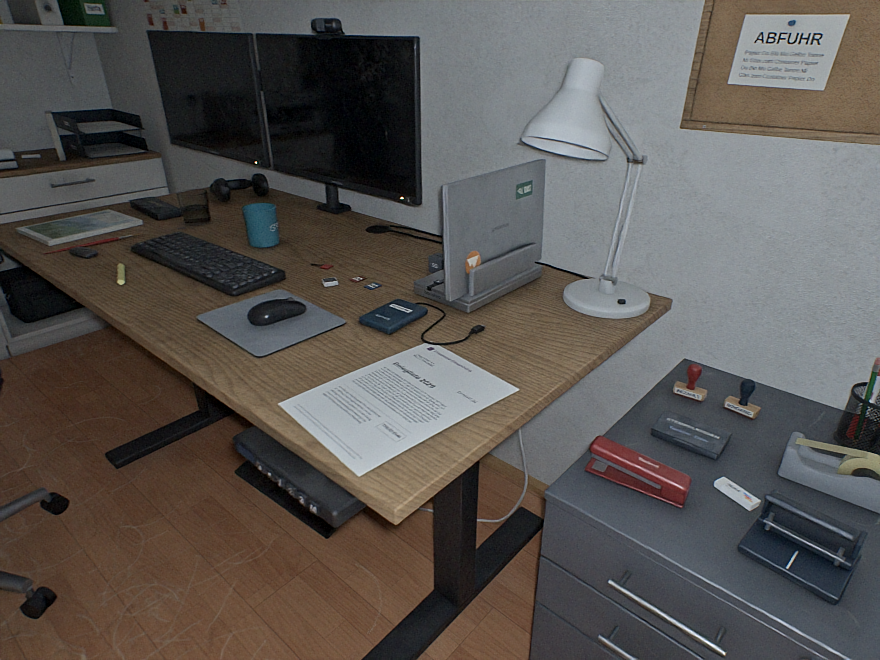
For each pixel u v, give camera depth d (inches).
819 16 36.80
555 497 34.95
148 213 67.53
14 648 52.19
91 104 108.10
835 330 42.52
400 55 45.35
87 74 106.31
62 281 50.24
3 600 56.45
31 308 99.15
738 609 29.31
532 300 46.92
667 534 32.38
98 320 105.55
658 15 43.12
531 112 52.56
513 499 67.78
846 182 39.13
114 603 55.91
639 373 54.39
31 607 53.86
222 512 66.05
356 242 59.82
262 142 61.80
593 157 36.57
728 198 44.14
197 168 97.28
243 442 32.32
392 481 28.02
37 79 101.31
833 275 41.41
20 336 95.93
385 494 27.24
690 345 50.12
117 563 59.99
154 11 88.82
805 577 29.35
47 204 92.35
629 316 44.04
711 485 35.87
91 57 106.01
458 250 42.73
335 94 51.75
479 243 44.43
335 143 54.02
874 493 33.65
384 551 61.04
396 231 62.01
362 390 34.87
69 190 93.95
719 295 47.04
